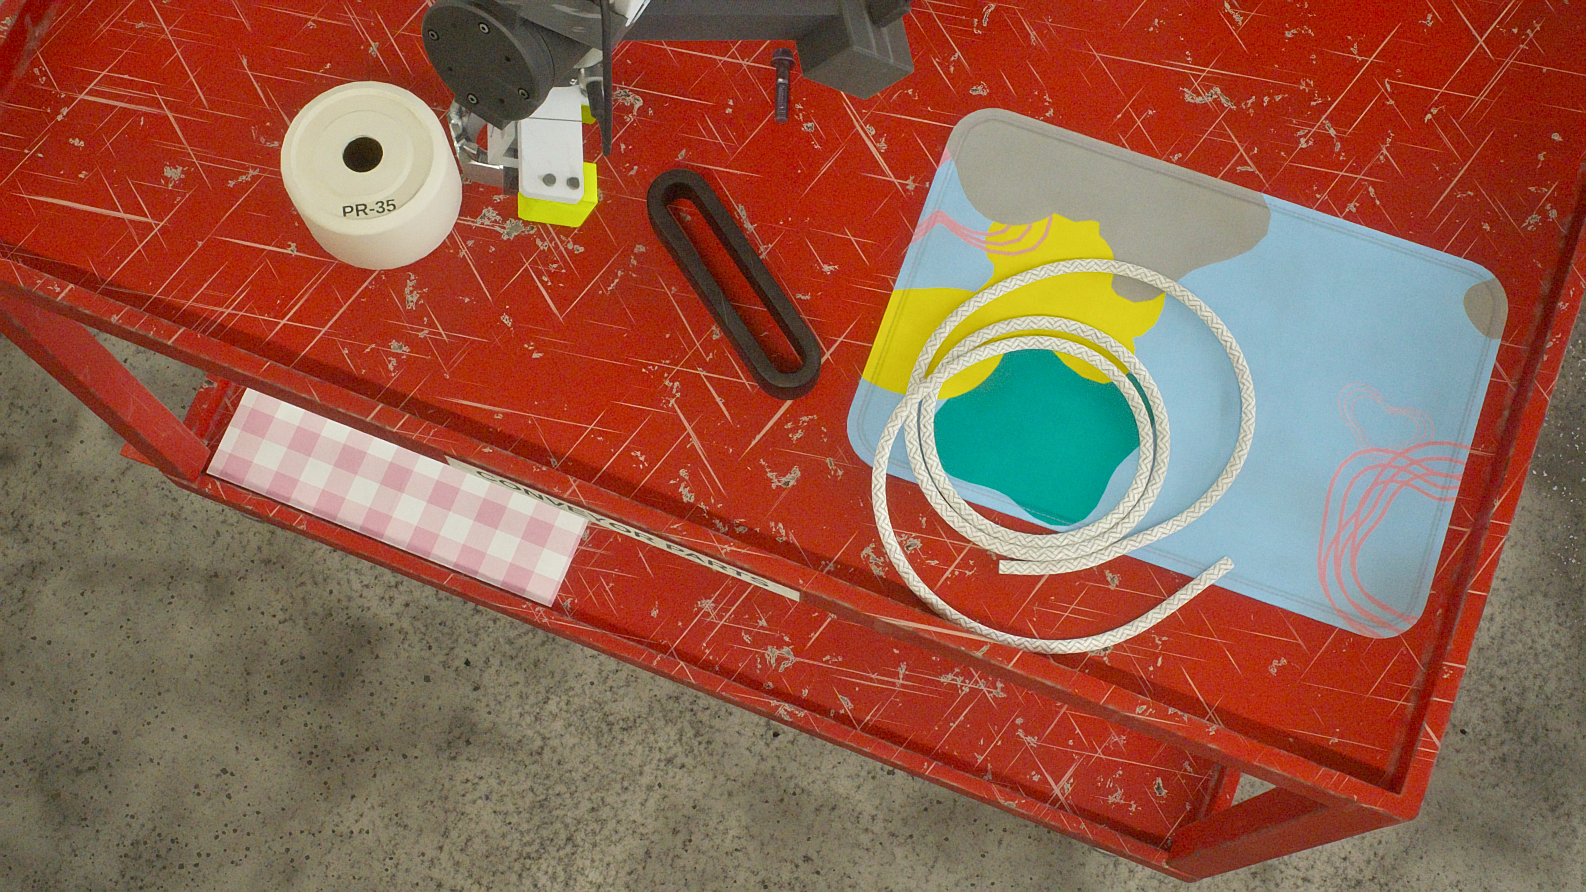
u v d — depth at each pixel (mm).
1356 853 1822
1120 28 1210
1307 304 1166
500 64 835
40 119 1190
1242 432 1141
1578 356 1939
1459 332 1163
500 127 872
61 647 1857
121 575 1874
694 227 1177
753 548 1102
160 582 1873
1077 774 1638
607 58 836
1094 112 1197
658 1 939
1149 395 1146
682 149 1189
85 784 1827
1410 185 1187
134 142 1187
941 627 1092
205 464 1695
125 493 1893
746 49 1205
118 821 1819
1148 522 1134
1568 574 1886
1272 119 1197
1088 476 1140
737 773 1834
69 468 1899
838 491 1139
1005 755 1641
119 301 1163
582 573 1675
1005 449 1144
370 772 1832
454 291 1166
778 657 1659
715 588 1673
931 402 1143
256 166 1184
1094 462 1142
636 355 1158
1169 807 1632
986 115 1194
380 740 1839
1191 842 1514
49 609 1866
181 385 1920
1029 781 1636
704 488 1139
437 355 1157
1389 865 1819
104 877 1807
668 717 1846
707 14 943
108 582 1873
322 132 1123
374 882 1808
